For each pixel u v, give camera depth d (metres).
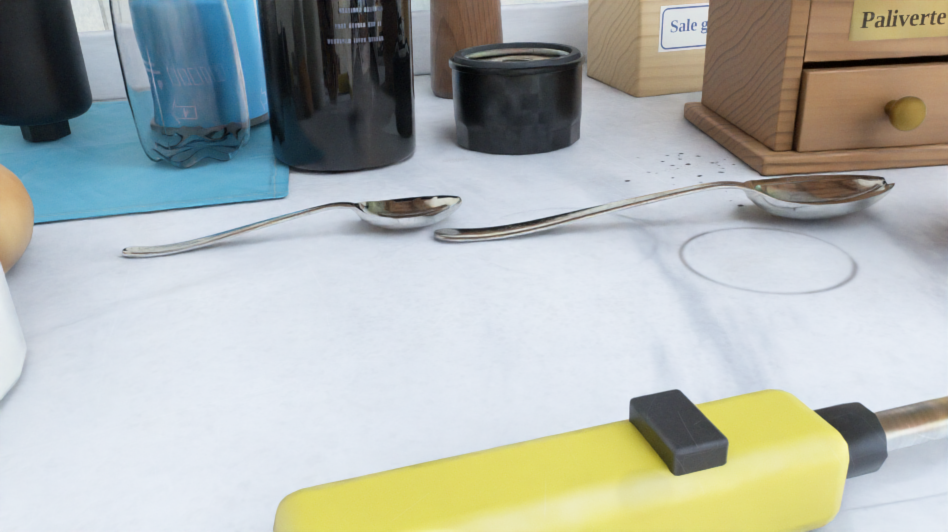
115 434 0.211
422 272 0.298
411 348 0.246
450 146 0.457
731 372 0.227
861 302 0.263
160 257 0.321
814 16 0.363
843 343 0.239
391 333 0.256
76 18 0.602
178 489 0.189
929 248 0.301
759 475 0.154
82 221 0.364
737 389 0.219
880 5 0.363
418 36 0.646
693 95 0.554
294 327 0.262
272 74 0.404
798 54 0.369
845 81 0.372
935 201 0.346
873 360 0.230
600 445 0.159
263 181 0.403
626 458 0.155
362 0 0.382
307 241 0.331
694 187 0.324
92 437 0.210
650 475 0.151
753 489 0.154
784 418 0.165
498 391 0.222
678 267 0.294
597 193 0.373
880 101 0.378
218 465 0.197
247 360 0.243
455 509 0.144
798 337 0.244
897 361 0.229
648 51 0.541
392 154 0.421
